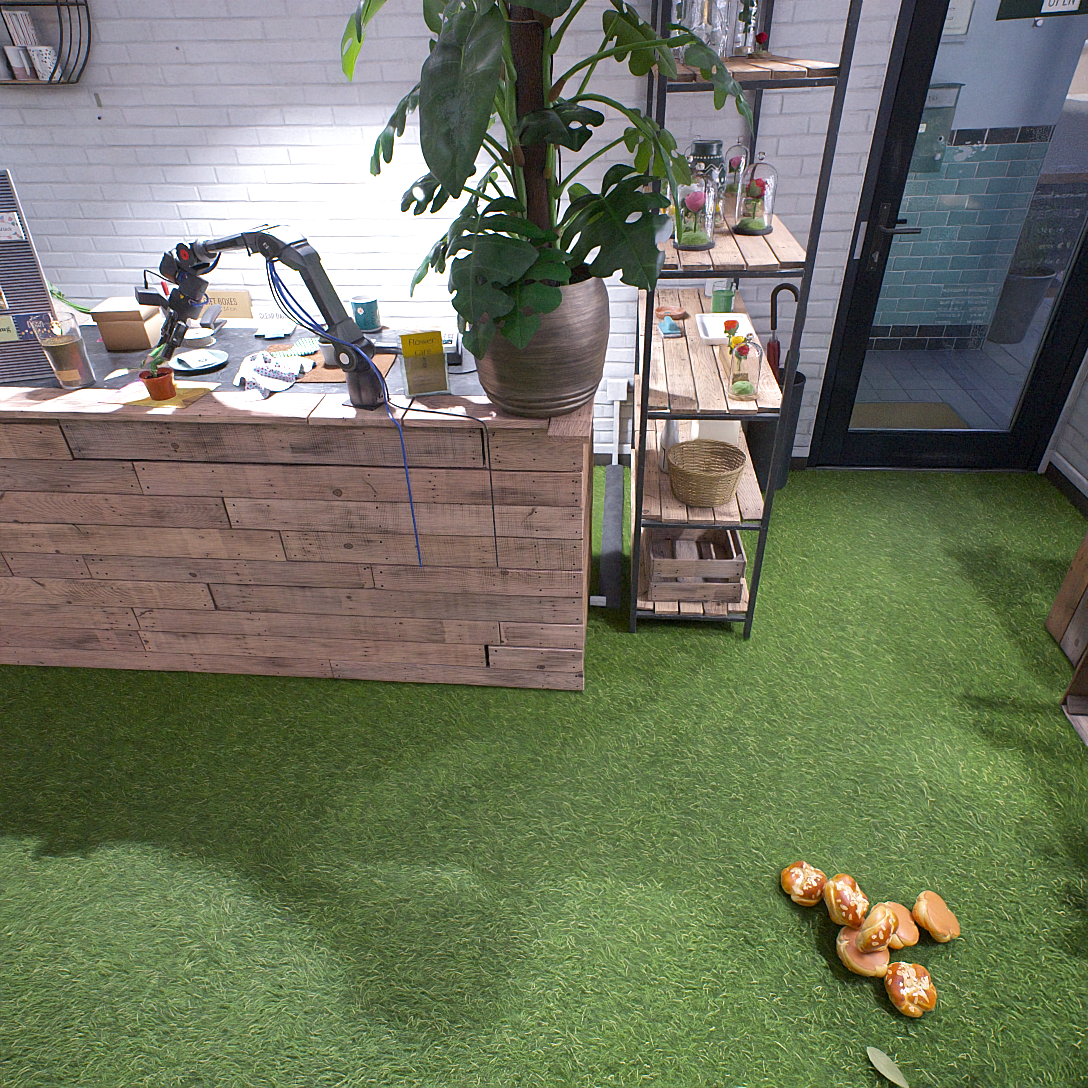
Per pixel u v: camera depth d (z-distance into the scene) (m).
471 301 1.442
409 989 1.574
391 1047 1.479
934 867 1.766
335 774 2.038
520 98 1.461
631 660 2.370
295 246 1.666
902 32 2.478
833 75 1.582
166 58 2.723
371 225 2.967
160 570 2.137
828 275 2.908
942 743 2.072
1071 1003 1.526
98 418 1.841
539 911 1.702
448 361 2.043
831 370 3.117
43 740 2.163
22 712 2.268
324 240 3.019
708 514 2.216
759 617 2.537
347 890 1.748
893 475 3.307
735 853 1.809
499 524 1.935
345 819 1.919
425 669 2.261
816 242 1.742
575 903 1.706
